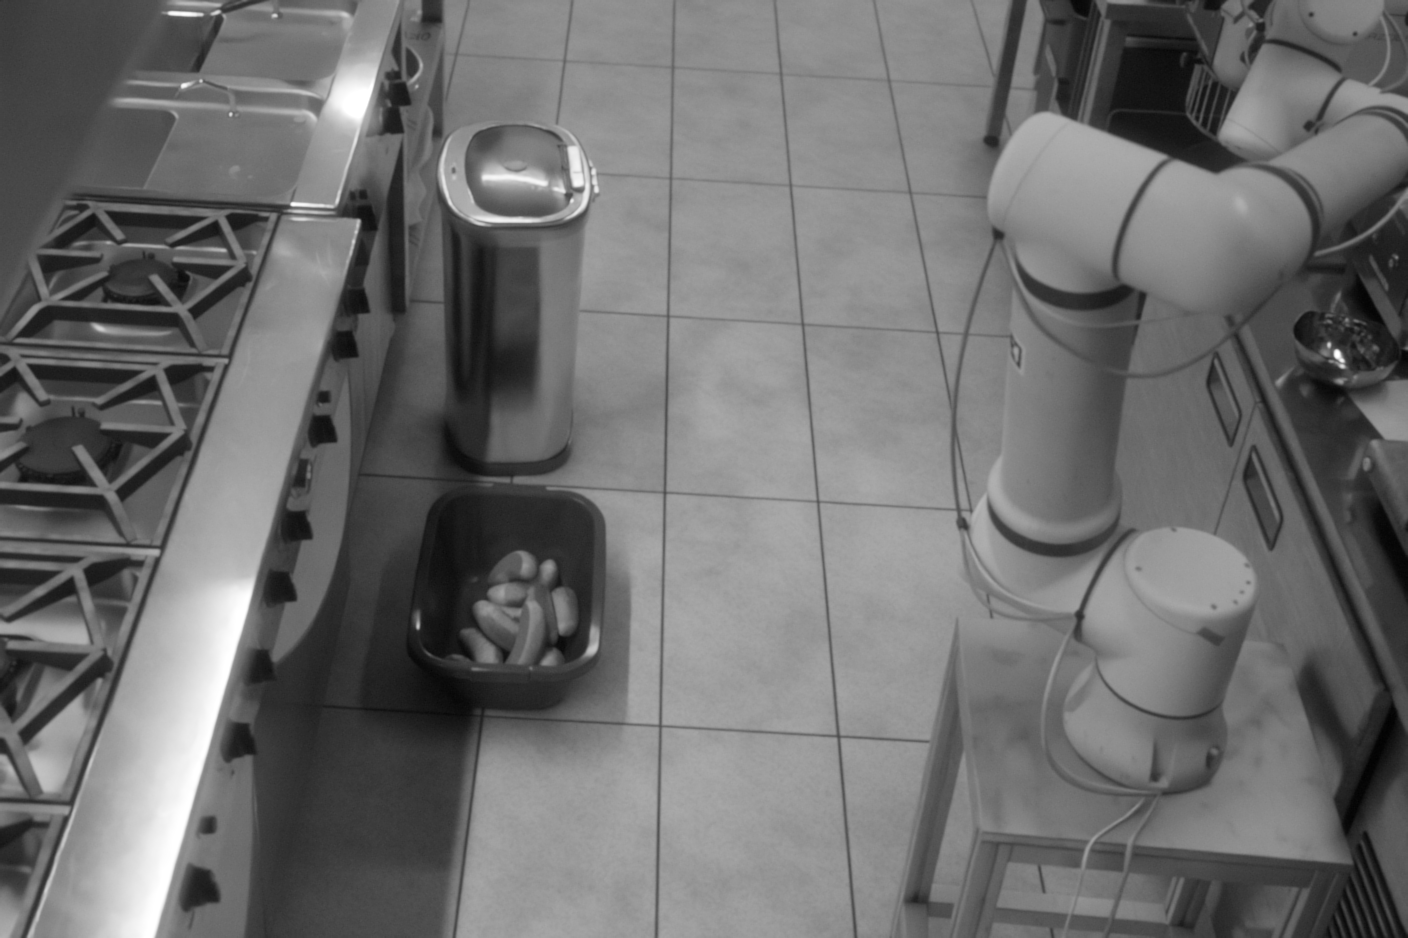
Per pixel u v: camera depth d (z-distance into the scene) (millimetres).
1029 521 2171
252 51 3428
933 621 3472
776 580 3542
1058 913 2770
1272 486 2610
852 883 2966
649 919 2885
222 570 2241
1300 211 1817
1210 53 3310
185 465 2392
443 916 2870
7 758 2057
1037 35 5607
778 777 3137
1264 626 2608
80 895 1844
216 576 2231
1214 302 1771
